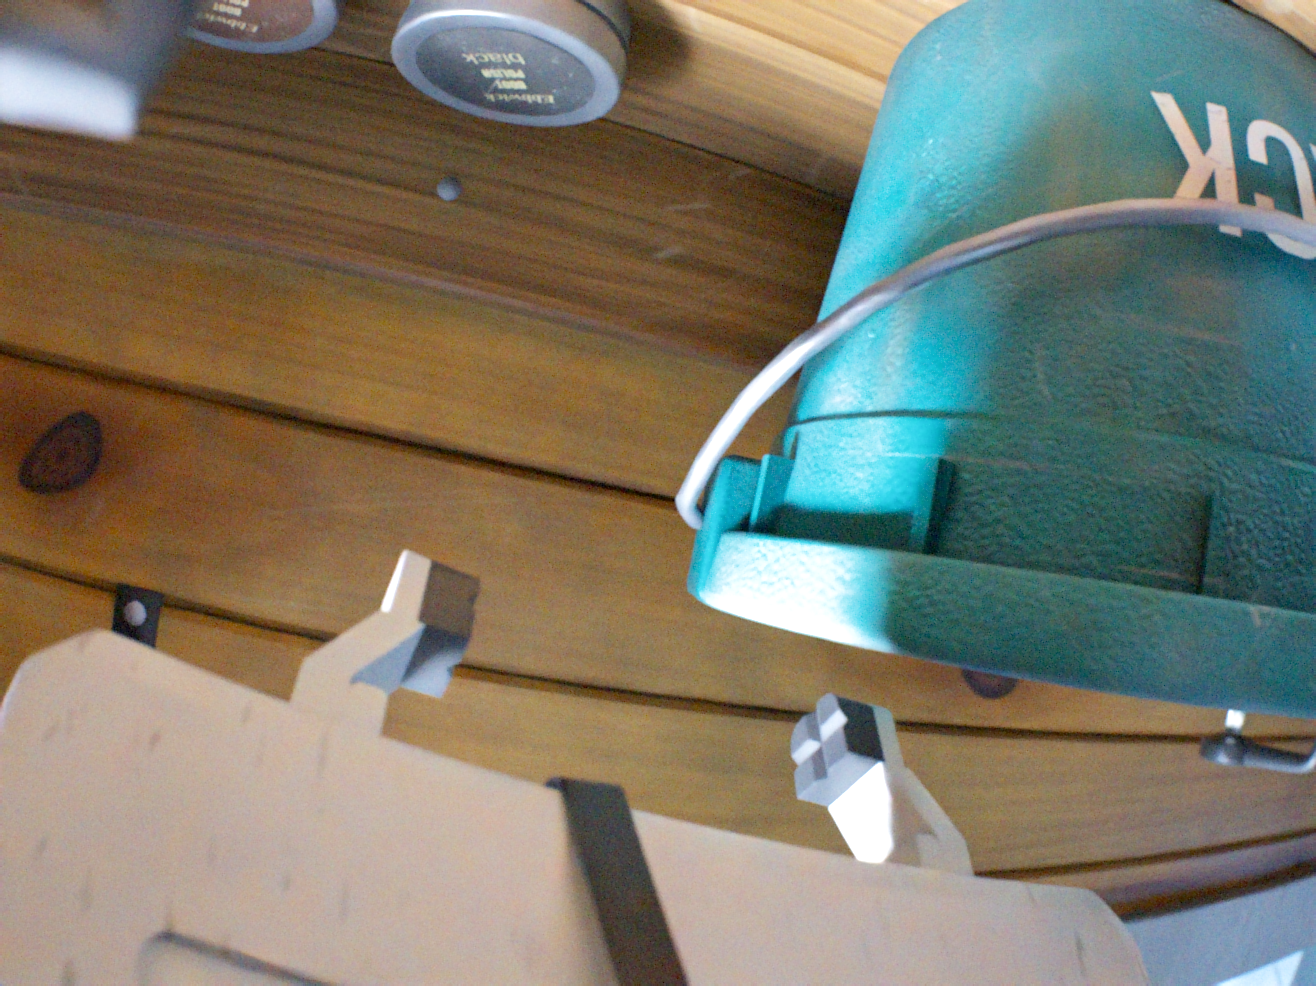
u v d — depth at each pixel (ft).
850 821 0.579
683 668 1.313
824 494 0.694
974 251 0.586
